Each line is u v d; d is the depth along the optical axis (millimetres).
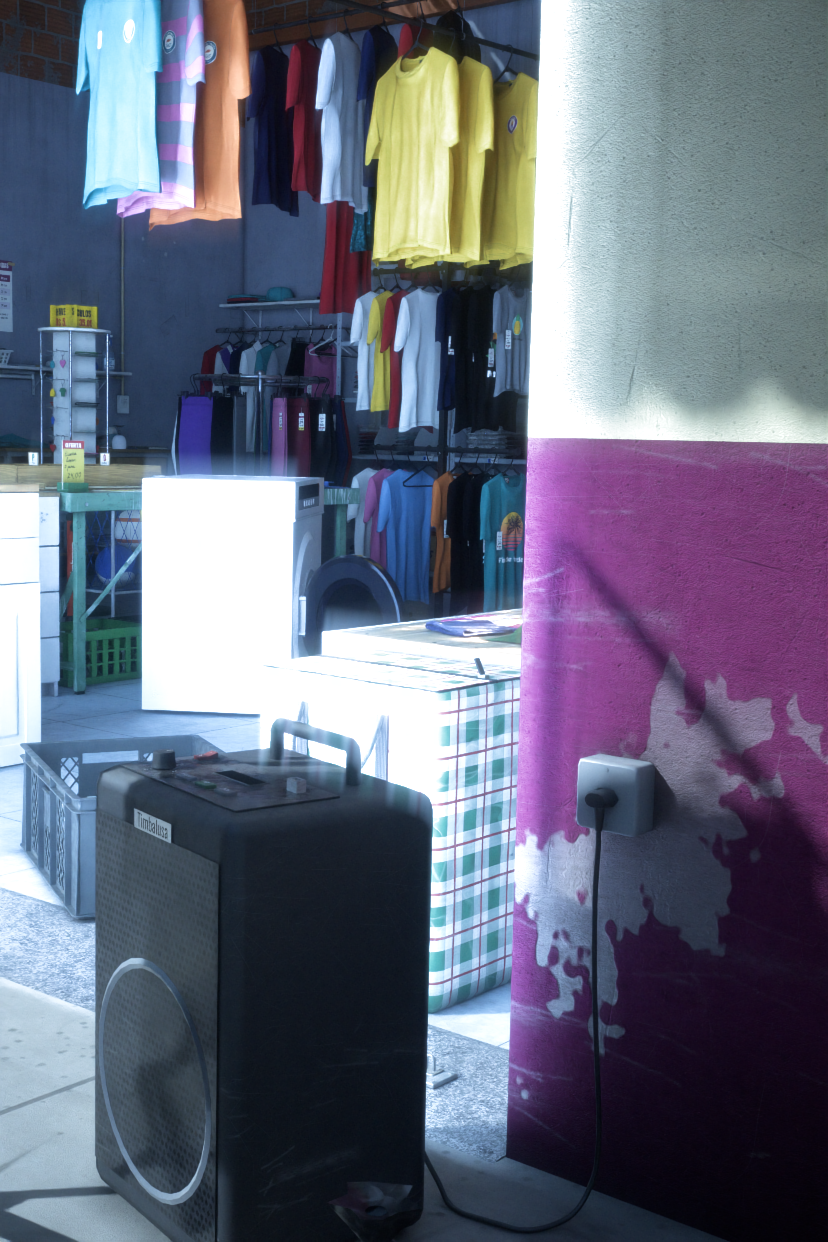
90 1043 2483
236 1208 1742
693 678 1888
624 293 1908
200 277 10866
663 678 1914
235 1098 1727
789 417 1786
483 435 9521
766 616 1822
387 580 5094
